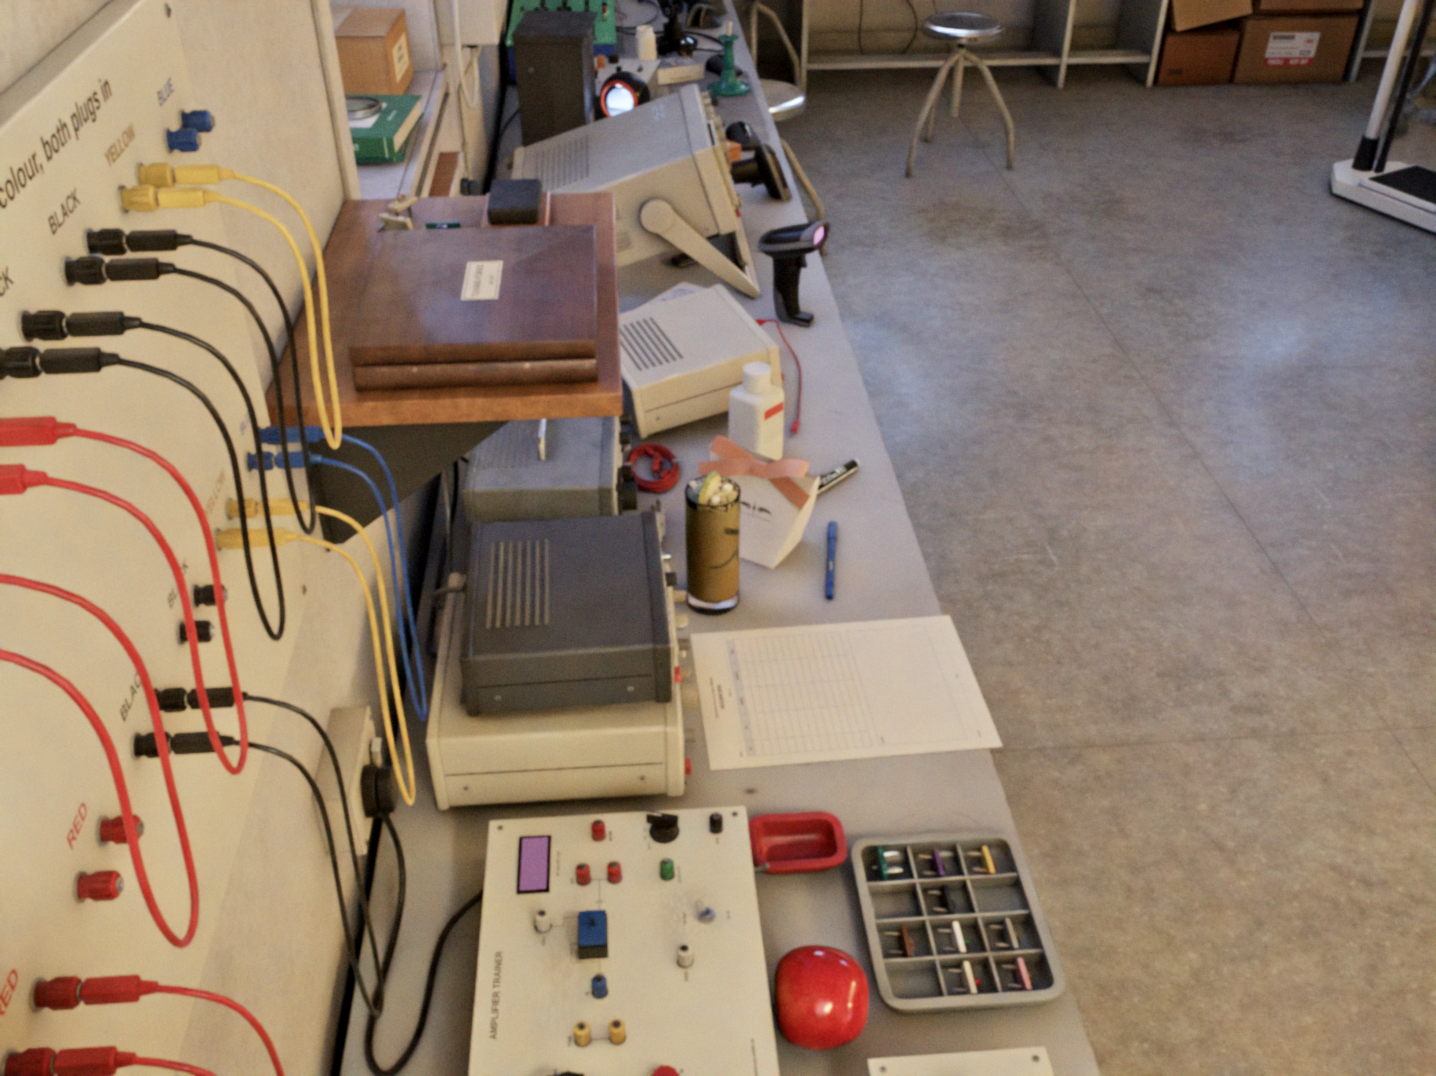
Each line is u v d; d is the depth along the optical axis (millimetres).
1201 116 5160
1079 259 4054
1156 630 2606
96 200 621
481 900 1167
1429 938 2010
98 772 593
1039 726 2385
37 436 469
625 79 2657
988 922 1139
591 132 2260
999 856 1203
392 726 1390
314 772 1053
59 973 545
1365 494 3000
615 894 1085
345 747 1082
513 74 3067
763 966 1029
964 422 3258
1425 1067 1835
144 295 677
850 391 1910
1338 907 2058
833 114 5176
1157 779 2279
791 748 1319
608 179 2057
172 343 716
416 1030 1055
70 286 584
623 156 2116
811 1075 1030
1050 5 5487
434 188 1787
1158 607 2665
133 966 623
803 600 1514
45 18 615
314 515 696
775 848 1212
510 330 962
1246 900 2069
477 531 1311
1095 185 4560
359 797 1068
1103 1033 1877
